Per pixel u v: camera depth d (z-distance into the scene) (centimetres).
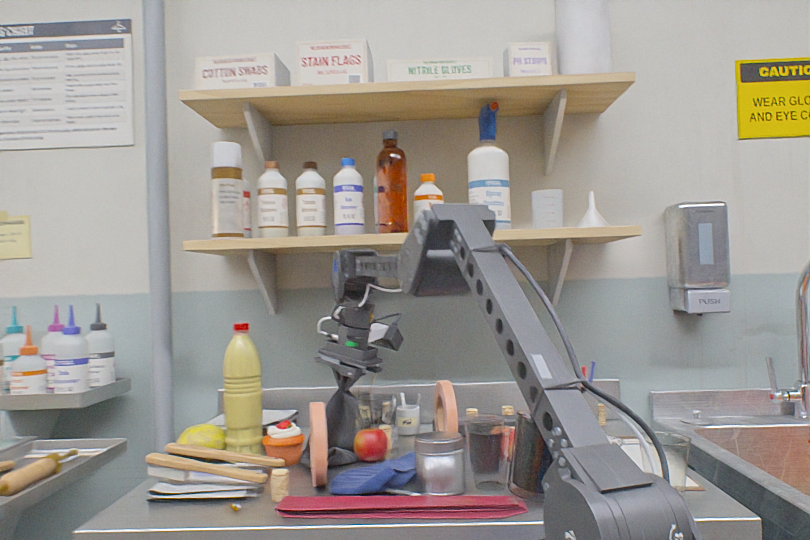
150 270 138.7
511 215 144.1
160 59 139.9
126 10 148.1
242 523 85.1
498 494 93.5
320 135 145.9
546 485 47.6
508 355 56.6
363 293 119.2
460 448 94.4
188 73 147.3
